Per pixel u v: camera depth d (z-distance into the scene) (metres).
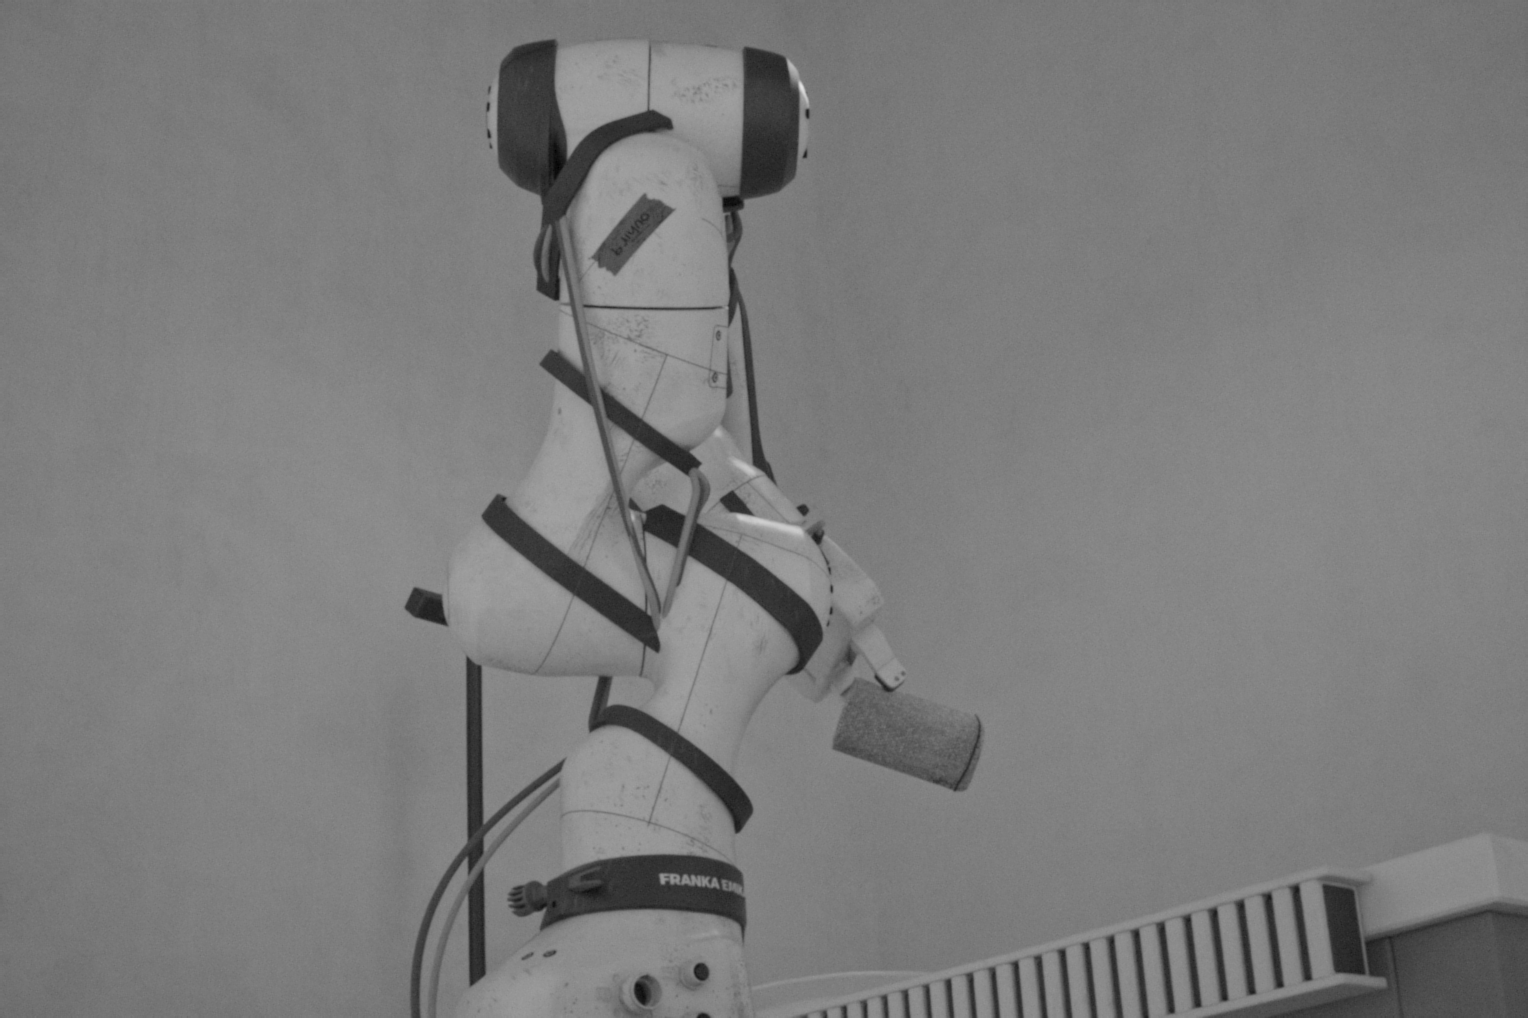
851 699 1.518
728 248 1.534
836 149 3.301
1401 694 2.300
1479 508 2.281
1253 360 2.576
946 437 2.957
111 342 2.318
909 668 2.900
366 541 2.467
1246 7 2.721
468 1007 1.212
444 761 2.432
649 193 1.315
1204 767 2.482
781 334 3.119
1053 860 2.621
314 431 2.471
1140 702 2.580
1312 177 2.572
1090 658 2.659
